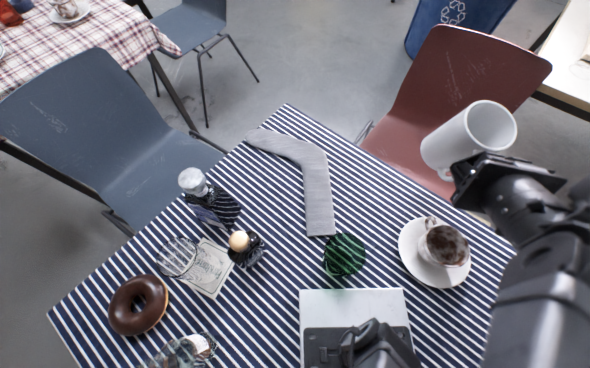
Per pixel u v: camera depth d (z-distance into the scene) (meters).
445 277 0.473
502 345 0.139
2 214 1.344
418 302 0.466
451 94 0.901
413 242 0.510
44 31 0.875
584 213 0.197
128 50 0.936
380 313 0.447
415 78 0.926
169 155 0.984
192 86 1.796
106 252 1.244
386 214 0.547
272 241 0.521
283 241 0.521
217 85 1.799
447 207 0.554
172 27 1.378
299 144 0.628
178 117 1.658
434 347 0.433
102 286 0.483
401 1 2.303
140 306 0.466
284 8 2.262
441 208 0.553
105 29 0.879
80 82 0.758
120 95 0.851
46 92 0.707
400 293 0.463
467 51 0.801
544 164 1.466
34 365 1.029
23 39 0.855
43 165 0.973
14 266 1.216
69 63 0.722
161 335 0.444
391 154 0.974
